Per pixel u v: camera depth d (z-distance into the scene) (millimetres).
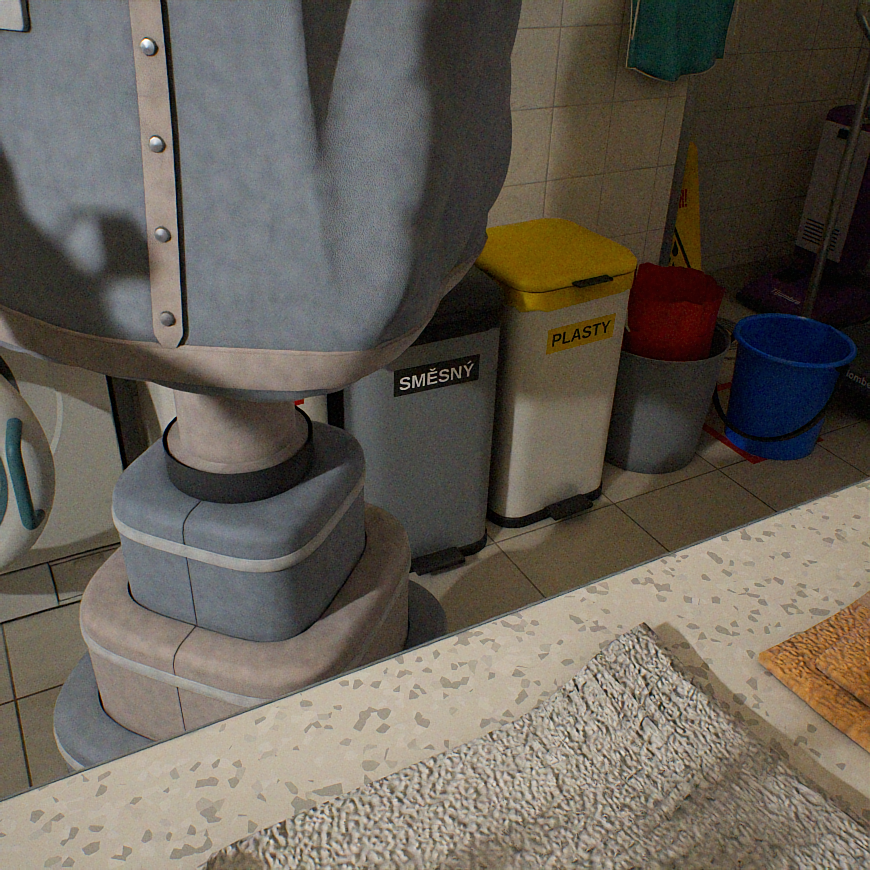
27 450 1173
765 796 287
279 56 460
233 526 708
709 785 291
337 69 471
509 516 1818
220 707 753
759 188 2756
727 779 293
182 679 749
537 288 1549
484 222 652
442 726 314
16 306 580
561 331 1627
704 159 2588
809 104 2685
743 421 2081
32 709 1399
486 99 570
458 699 325
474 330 1488
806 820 280
